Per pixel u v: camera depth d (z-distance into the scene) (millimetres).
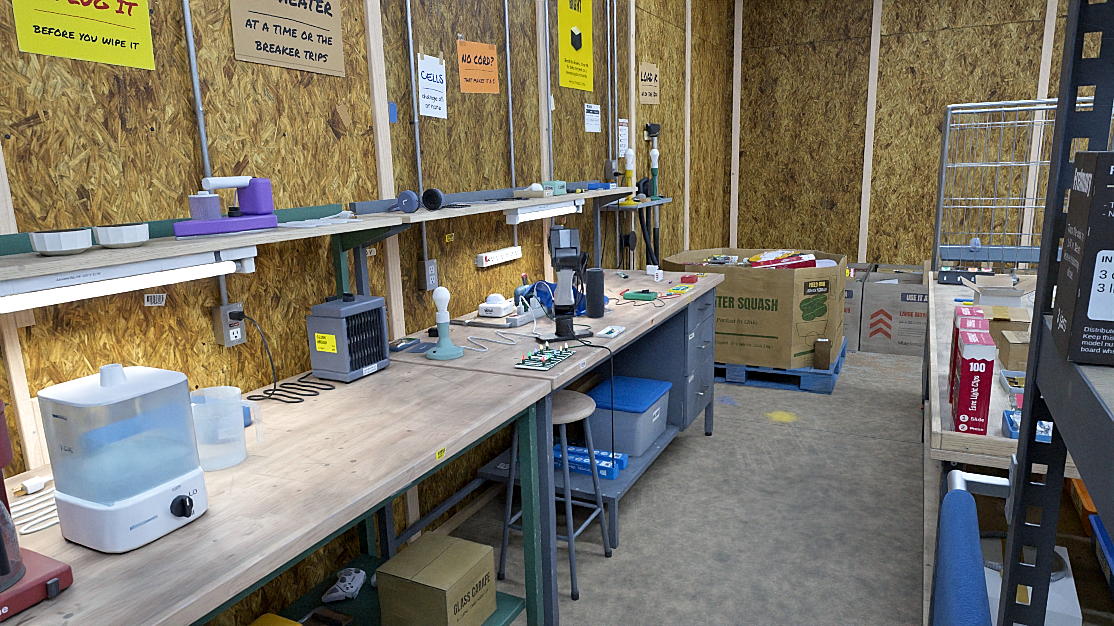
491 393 1935
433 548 2075
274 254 2114
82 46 1595
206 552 1171
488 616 2075
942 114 5880
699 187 6083
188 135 1841
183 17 1785
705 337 3693
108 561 1153
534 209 2893
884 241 6272
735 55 6494
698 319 3548
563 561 2761
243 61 1972
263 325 2097
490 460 3309
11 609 1005
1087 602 2028
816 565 2680
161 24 1756
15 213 1502
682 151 5587
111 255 1378
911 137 6014
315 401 1915
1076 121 600
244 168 2000
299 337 2223
